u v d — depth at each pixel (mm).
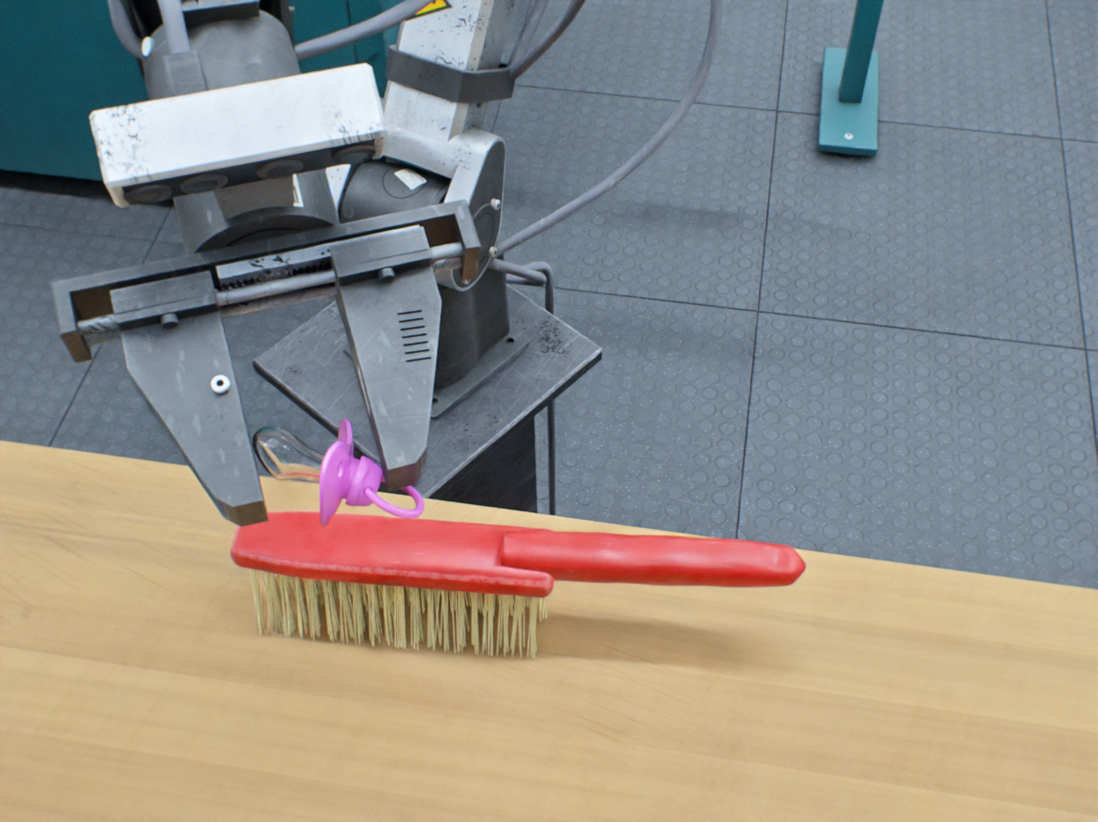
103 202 2212
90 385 1960
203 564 707
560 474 1848
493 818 617
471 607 689
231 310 470
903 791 624
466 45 709
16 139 2113
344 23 1824
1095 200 2192
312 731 646
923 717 647
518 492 964
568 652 672
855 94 2297
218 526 722
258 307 472
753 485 1833
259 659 671
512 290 895
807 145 2287
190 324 450
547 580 630
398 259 461
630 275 2092
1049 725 644
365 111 420
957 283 2074
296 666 668
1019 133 2301
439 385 833
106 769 635
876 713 649
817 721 647
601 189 783
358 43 1847
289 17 506
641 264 2108
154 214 2193
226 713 652
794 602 689
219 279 458
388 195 737
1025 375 1954
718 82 2399
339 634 680
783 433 1890
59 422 1916
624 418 1910
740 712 650
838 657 668
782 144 2289
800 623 681
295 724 648
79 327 450
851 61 2245
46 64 1976
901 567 702
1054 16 2516
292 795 625
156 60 479
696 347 1995
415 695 657
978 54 2444
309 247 466
